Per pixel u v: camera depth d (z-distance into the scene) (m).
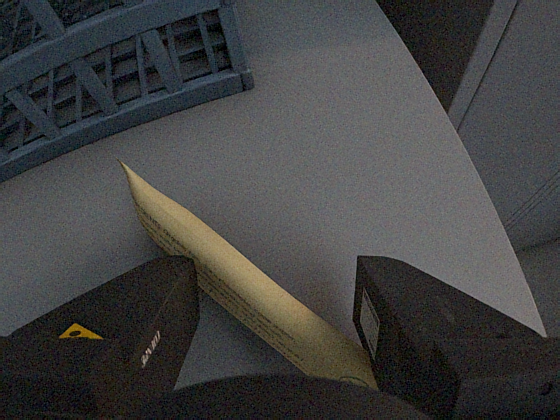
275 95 0.213
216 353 0.178
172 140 0.210
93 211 0.203
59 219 0.204
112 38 0.154
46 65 0.153
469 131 0.341
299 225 0.191
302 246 0.188
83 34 0.146
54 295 0.193
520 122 0.344
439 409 0.064
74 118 0.214
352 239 0.186
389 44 0.217
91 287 0.192
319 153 0.200
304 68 0.216
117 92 0.225
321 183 0.195
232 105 0.213
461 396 0.058
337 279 0.182
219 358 0.177
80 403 0.057
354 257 0.184
